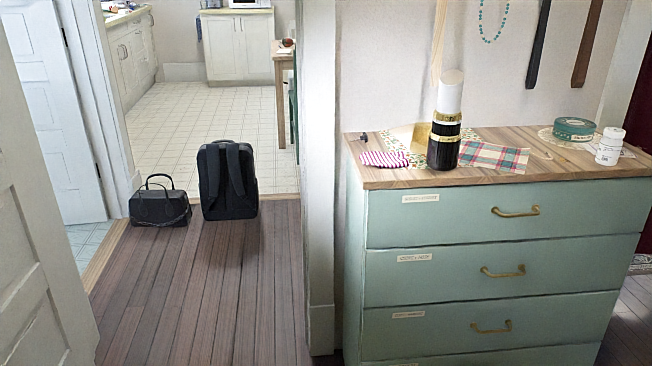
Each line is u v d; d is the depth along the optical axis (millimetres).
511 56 1364
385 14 1271
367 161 1197
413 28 1296
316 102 1342
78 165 2518
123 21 4430
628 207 1227
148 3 5326
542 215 1208
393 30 1293
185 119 4422
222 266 2316
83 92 2394
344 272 1620
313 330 1733
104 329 1924
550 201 1190
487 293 1311
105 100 2424
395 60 1332
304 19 1235
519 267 1276
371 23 1278
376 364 1392
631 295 2116
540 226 1223
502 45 1346
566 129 1323
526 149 1271
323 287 1654
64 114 2386
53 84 2312
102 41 2319
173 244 2494
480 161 1203
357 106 1382
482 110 1432
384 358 1384
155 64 5546
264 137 3978
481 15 1250
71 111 2386
